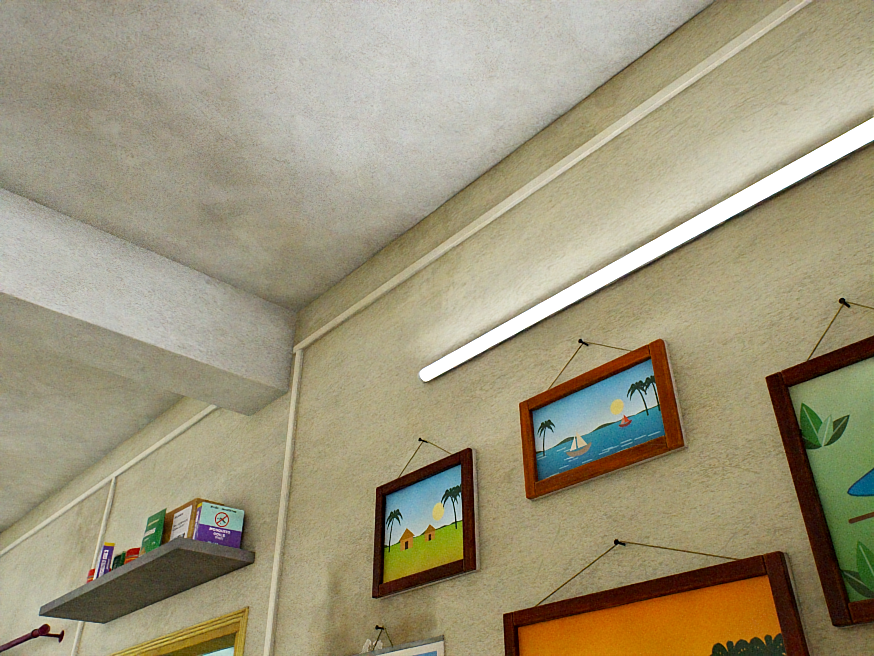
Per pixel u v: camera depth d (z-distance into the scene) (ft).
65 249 6.387
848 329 3.460
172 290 6.937
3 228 6.099
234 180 6.188
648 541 3.838
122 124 5.674
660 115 4.867
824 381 3.416
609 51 5.177
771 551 3.364
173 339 6.738
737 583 3.386
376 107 5.562
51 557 11.094
